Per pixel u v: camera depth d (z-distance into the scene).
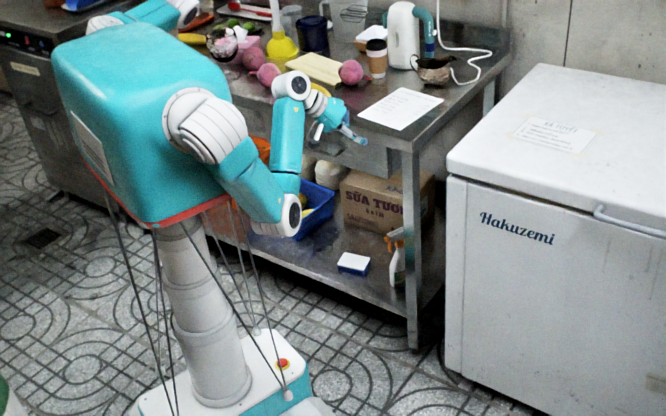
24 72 2.761
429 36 2.015
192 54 1.330
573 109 1.805
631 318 1.633
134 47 1.380
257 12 2.576
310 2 2.484
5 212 3.252
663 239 1.470
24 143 3.793
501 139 1.720
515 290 1.807
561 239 1.628
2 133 3.917
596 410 1.872
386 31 2.251
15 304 2.711
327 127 1.576
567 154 1.638
